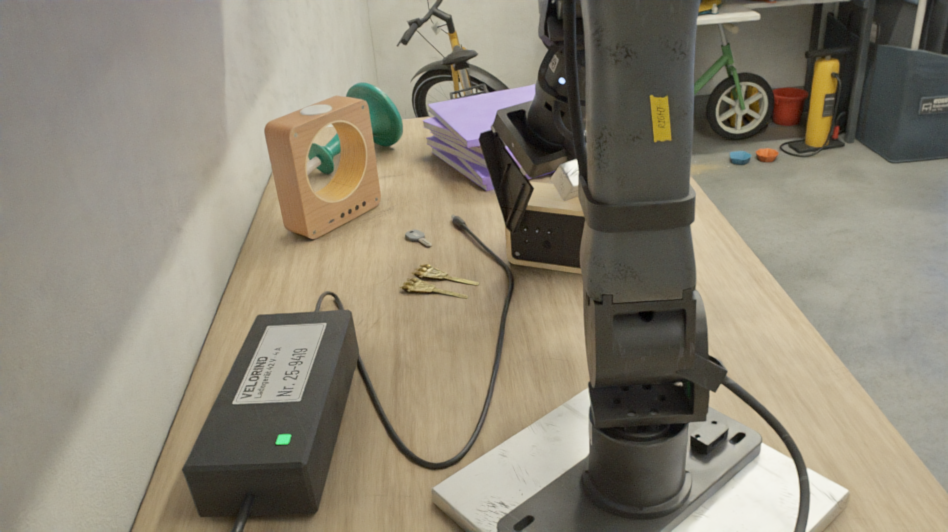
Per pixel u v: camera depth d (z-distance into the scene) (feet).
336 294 2.576
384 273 2.712
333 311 2.187
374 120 3.635
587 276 1.451
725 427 1.754
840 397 1.972
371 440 1.969
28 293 1.504
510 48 11.586
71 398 1.629
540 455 1.812
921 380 6.480
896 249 8.380
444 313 2.460
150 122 2.247
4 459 1.365
